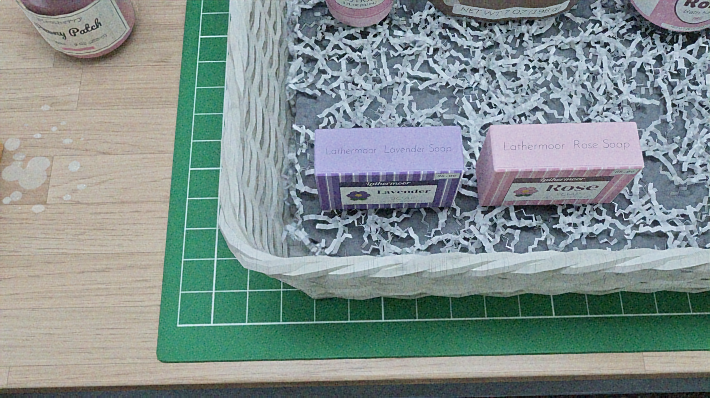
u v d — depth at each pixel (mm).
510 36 528
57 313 505
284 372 487
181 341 493
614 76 506
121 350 494
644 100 496
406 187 434
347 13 506
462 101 511
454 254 373
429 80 514
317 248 466
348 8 500
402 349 489
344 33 524
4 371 490
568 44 527
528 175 419
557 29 536
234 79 411
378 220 471
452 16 530
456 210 479
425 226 476
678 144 497
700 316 495
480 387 1158
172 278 510
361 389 1159
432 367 487
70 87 575
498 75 510
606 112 500
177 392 1161
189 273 511
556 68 521
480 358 489
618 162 413
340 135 422
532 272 369
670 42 528
